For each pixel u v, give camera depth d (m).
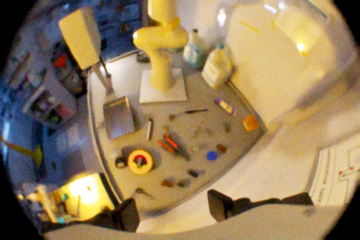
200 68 0.835
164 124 0.592
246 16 0.378
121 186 0.411
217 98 0.678
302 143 0.205
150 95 0.647
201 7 0.572
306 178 0.100
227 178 0.428
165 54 0.482
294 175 0.143
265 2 0.224
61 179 0.756
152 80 0.630
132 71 0.731
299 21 0.149
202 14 0.616
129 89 0.658
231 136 0.615
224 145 0.585
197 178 0.489
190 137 0.574
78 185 0.327
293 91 0.375
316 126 0.180
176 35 0.363
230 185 0.288
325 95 0.160
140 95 0.638
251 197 0.203
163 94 0.662
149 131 0.551
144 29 0.338
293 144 0.251
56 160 0.859
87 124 1.285
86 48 0.287
